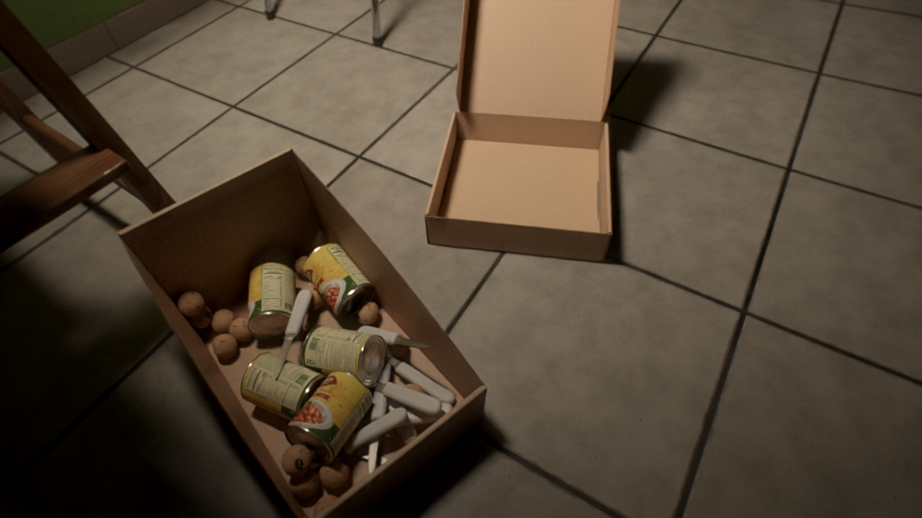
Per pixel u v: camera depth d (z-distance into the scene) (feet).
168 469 2.419
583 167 3.568
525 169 3.584
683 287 2.915
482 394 2.241
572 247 3.000
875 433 2.358
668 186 3.426
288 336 2.593
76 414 2.617
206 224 2.576
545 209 3.336
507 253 3.136
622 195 3.395
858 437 2.350
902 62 4.184
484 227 3.005
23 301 3.094
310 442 2.241
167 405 2.623
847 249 3.024
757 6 4.887
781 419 2.418
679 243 3.117
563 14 3.471
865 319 2.728
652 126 3.830
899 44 4.350
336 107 4.181
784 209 3.247
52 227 3.481
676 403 2.494
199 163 3.826
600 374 2.610
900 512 2.155
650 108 3.969
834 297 2.822
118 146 2.387
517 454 2.382
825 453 2.313
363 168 3.692
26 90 4.465
